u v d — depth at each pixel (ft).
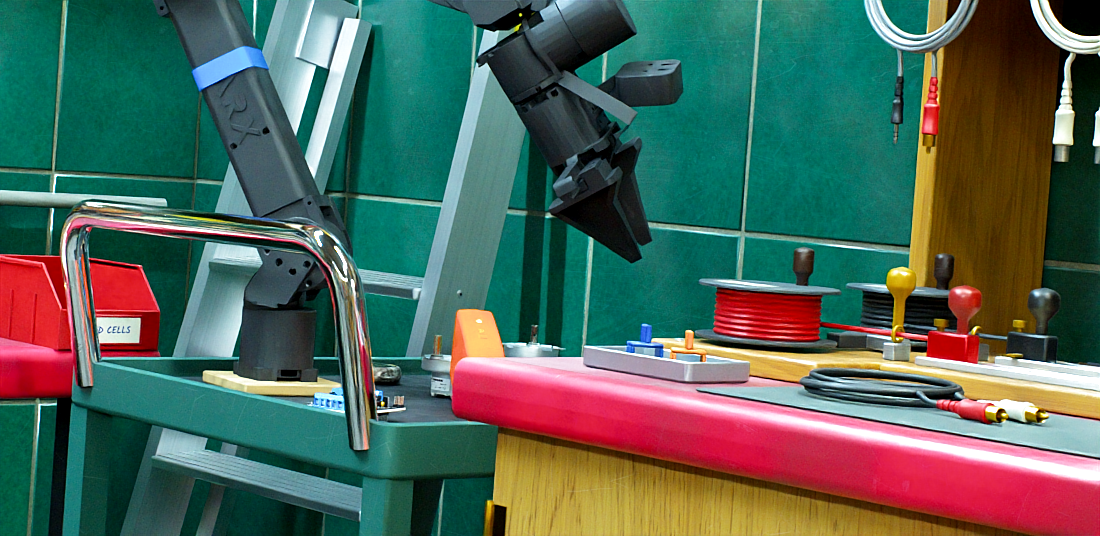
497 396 5.146
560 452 5.136
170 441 8.439
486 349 6.032
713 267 7.345
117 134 9.299
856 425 4.411
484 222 7.638
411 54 8.520
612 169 6.358
